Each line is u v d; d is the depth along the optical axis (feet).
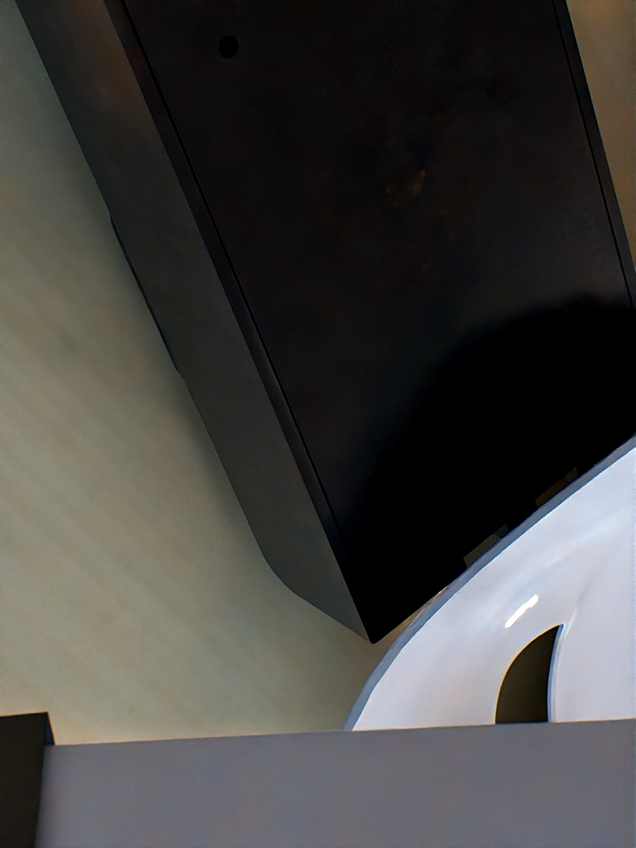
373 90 0.832
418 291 0.888
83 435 0.949
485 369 0.932
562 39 0.892
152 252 0.860
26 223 0.891
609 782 0.255
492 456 0.955
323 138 0.824
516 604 1.089
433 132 0.861
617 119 1.096
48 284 0.908
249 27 0.782
